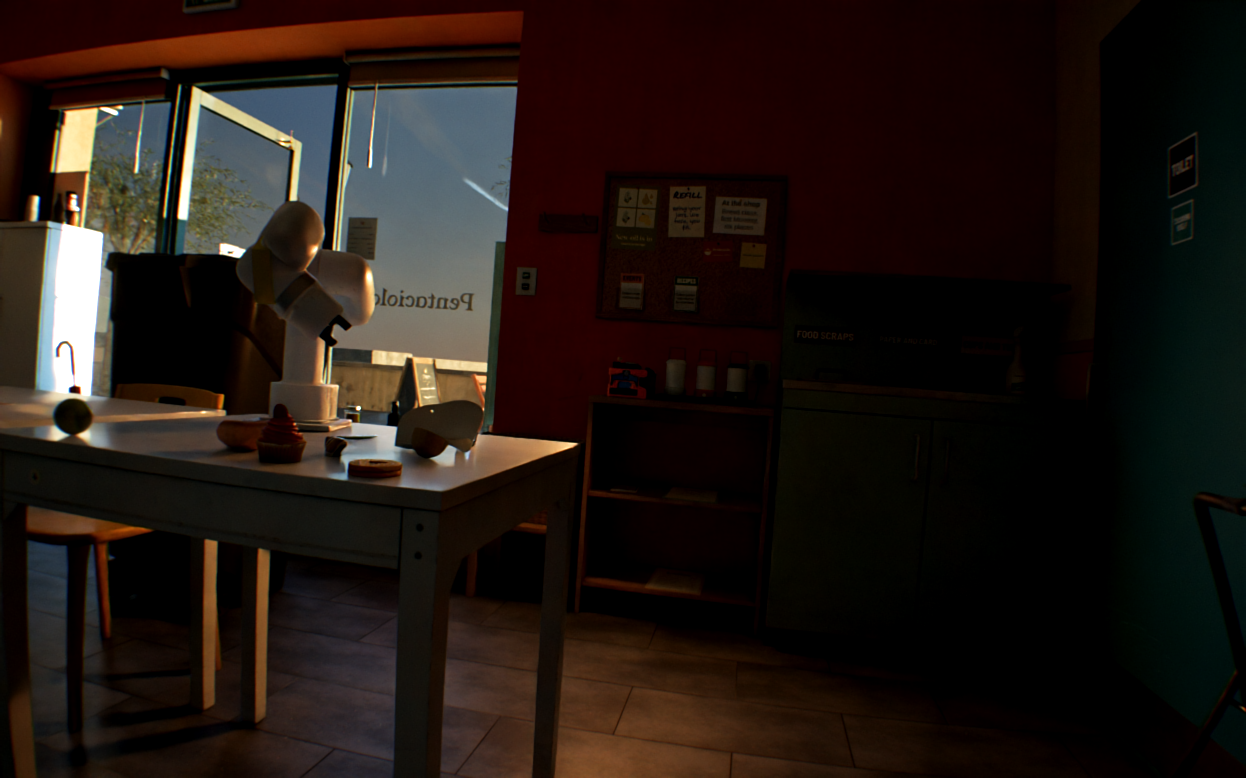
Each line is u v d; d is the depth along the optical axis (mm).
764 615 2584
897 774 1624
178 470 907
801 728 1849
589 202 3019
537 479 1240
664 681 2101
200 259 2174
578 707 1893
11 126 3929
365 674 1977
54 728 1446
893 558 2327
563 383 3034
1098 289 2167
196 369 2240
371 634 2279
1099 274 2164
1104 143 2148
